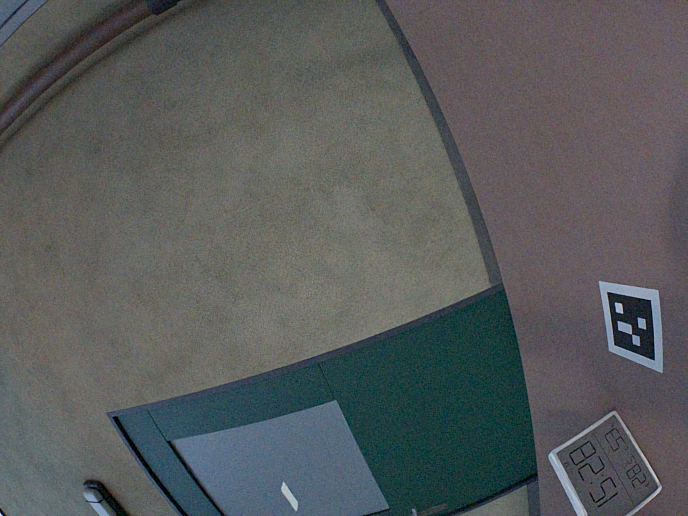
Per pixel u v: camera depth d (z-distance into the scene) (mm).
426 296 981
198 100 909
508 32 255
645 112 149
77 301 965
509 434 1063
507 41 265
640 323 216
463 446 1062
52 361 988
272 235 956
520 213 395
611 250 240
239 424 1035
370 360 1017
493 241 514
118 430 1020
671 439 171
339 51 902
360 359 1016
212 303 972
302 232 956
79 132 903
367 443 1050
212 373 996
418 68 906
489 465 1077
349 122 927
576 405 363
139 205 937
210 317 977
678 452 158
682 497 137
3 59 532
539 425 512
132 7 663
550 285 374
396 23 888
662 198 162
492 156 411
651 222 180
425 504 1091
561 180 285
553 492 480
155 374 995
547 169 302
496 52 293
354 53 904
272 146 930
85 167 918
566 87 220
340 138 931
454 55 381
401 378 1025
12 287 953
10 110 681
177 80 899
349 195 948
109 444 1028
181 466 1056
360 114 925
